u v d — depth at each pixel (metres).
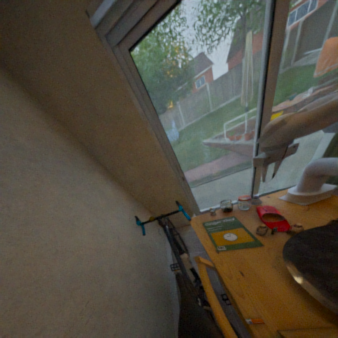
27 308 0.303
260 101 0.775
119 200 0.977
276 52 0.602
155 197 1.318
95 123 0.771
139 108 0.773
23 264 0.332
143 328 0.591
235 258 0.532
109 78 0.613
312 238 0.422
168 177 1.101
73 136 0.827
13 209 0.368
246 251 0.534
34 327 0.299
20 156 0.458
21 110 0.557
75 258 0.462
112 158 0.960
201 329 0.319
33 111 0.618
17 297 0.297
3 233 0.326
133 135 0.824
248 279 0.453
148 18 0.534
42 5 0.463
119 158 0.960
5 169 0.397
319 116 0.268
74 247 0.478
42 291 0.341
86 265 0.487
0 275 0.290
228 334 0.296
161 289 0.908
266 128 0.343
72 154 0.730
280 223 0.558
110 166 1.018
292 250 0.417
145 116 0.807
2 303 0.274
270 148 0.368
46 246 0.398
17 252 0.333
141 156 0.944
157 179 1.121
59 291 0.374
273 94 0.724
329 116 0.269
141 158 0.957
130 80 0.681
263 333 0.341
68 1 0.456
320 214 0.517
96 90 0.649
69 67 0.586
